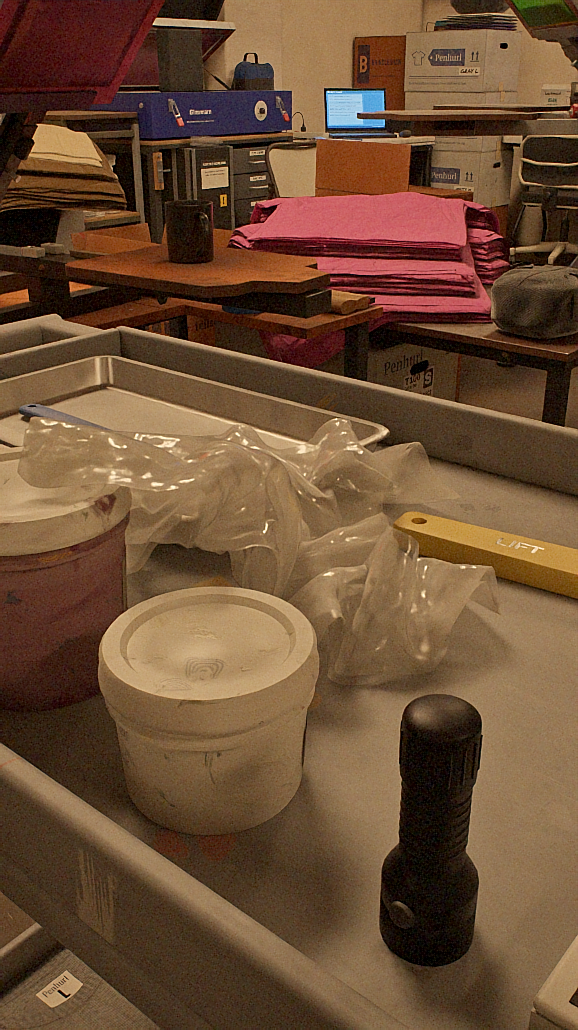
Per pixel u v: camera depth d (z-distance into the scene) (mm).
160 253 1725
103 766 398
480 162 5660
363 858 351
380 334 2205
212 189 4277
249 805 358
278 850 354
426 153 5731
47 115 3779
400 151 2865
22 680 423
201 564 563
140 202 4148
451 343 2089
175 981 291
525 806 376
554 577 526
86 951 327
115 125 4155
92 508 401
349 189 3065
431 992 299
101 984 1016
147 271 1564
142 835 362
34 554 395
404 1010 294
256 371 809
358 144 2987
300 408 744
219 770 346
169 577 549
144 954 299
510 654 475
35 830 322
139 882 286
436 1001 296
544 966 308
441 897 298
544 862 349
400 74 5855
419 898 299
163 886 281
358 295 1986
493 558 544
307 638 365
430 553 567
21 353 830
